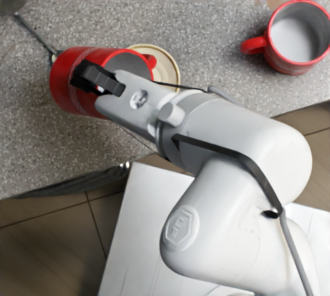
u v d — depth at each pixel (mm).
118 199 1986
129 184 1138
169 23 1086
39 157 1080
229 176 686
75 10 1087
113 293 1132
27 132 1081
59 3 1088
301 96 1080
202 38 1084
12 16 1088
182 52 1084
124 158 1079
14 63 1085
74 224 1984
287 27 1080
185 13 1086
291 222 748
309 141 1988
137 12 1087
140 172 1138
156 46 1069
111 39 1085
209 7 1086
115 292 1132
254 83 1081
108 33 1086
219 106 747
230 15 1085
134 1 1087
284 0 1085
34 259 1981
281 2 1085
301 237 741
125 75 830
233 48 1083
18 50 1086
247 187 681
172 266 691
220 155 701
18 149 1080
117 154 1079
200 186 700
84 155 1079
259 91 1081
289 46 1079
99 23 1086
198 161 734
